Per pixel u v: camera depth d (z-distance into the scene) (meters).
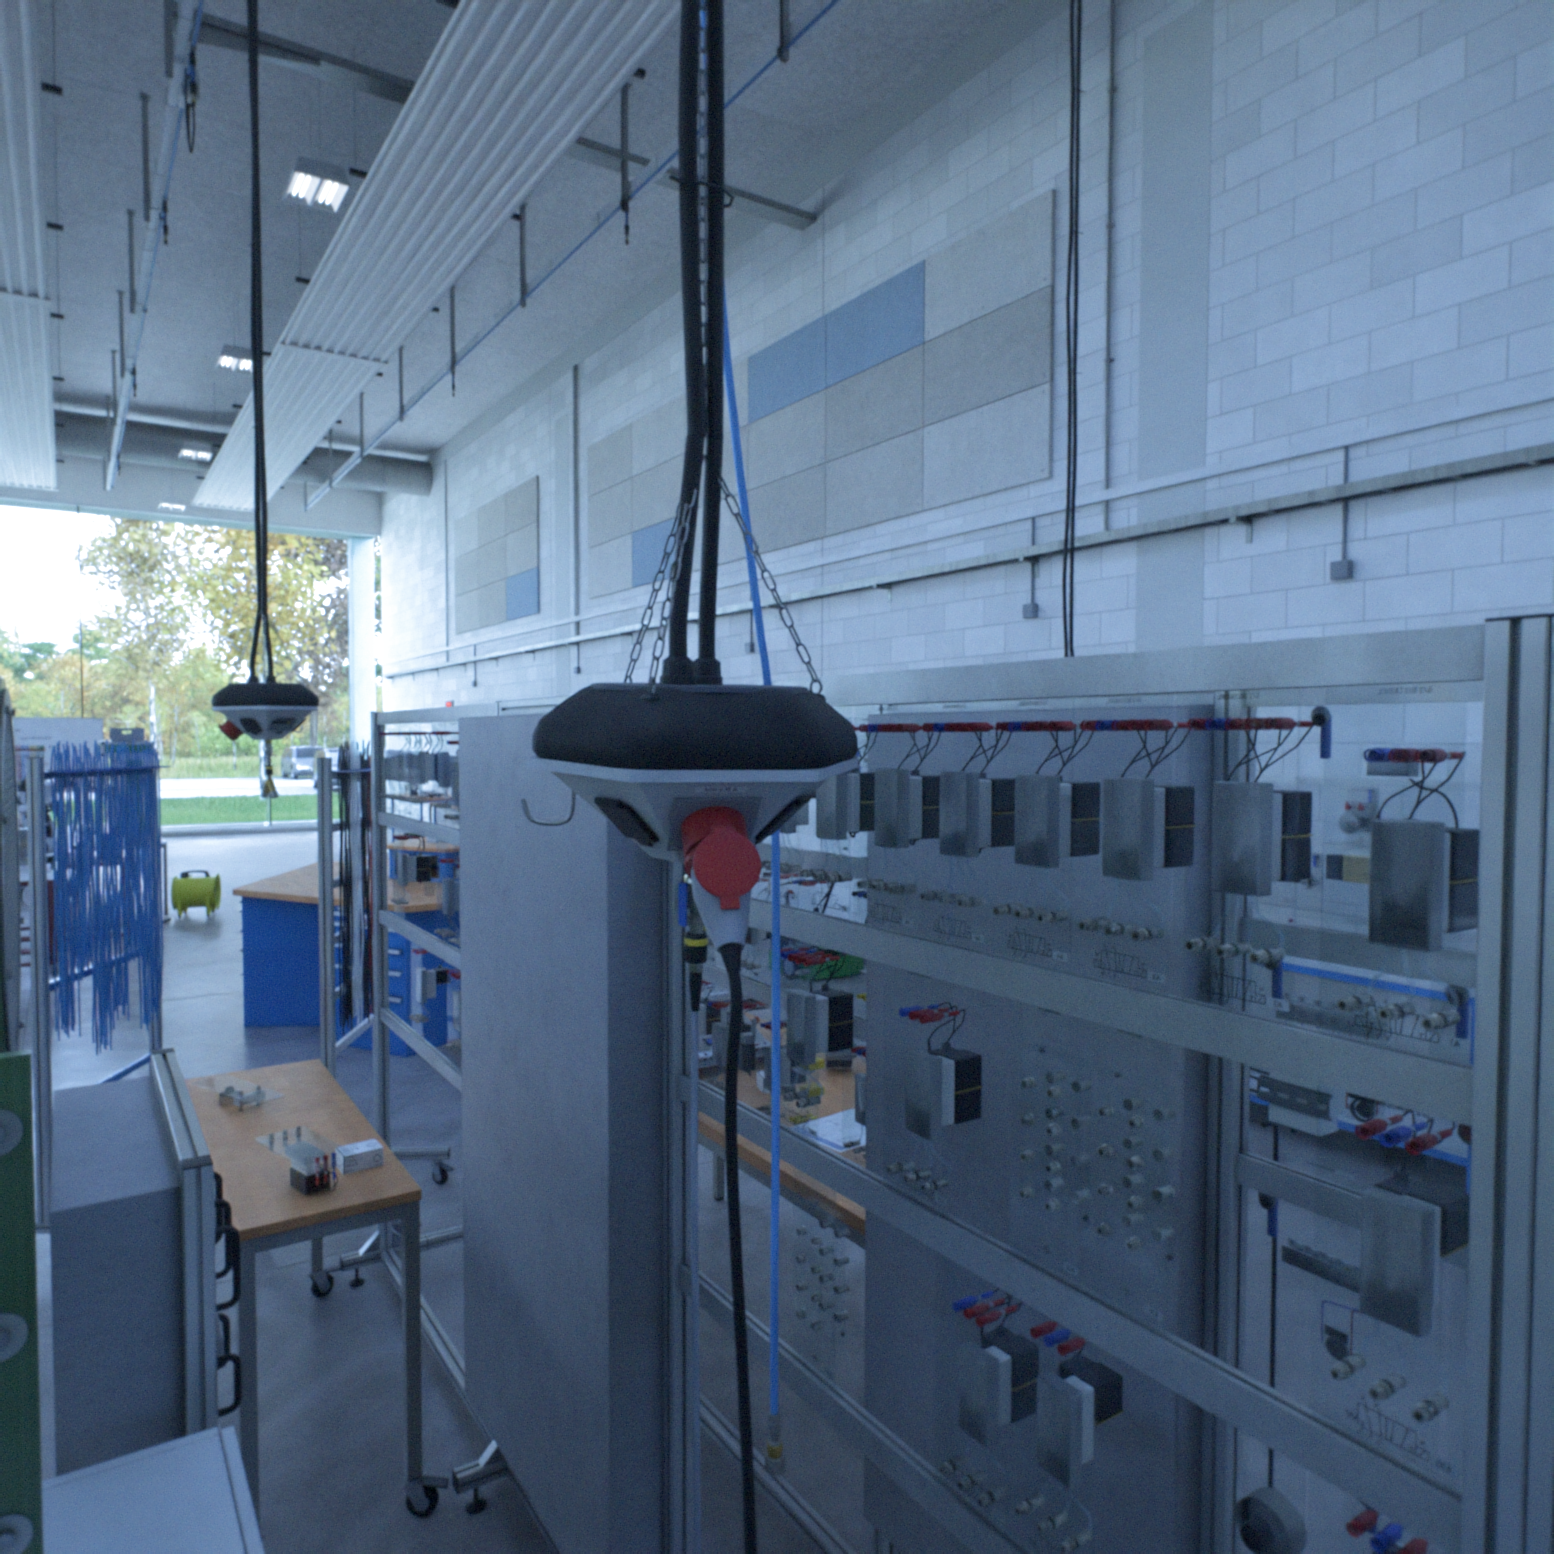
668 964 1.825
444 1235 3.714
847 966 8.175
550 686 14.084
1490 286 4.765
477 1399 2.413
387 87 7.135
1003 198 7.198
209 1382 1.573
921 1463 1.329
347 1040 3.950
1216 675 0.953
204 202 9.774
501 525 15.432
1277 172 5.584
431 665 18.171
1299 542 5.523
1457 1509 0.799
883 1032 2.015
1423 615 5.026
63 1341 1.507
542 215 10.009
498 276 11.333
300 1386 3.010
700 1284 1.765
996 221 7.209
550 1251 2.023
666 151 7.544
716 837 0.991
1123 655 1.036
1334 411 5.359
